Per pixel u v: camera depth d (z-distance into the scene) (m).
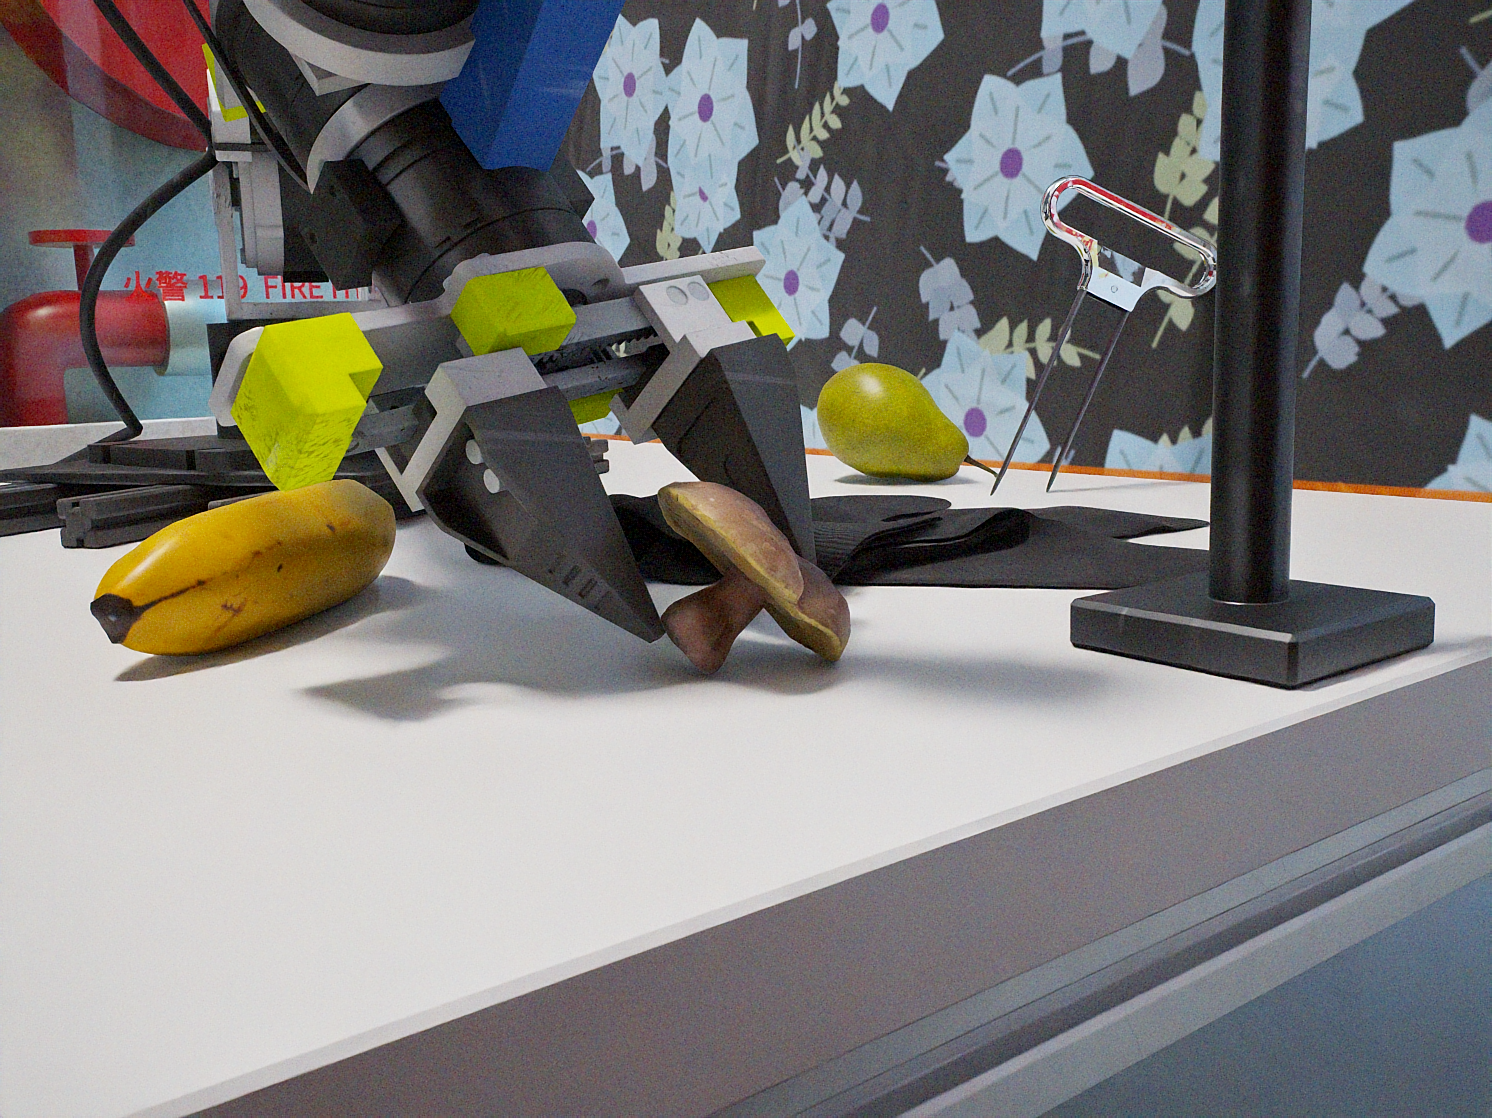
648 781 0.241
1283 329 0.308
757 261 0.394
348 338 0.290
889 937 0.206
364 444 0.306
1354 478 0.609
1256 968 0.289
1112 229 0.694
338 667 0.337
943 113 0.775
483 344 0.314
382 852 0.212
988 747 0.255
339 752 0.265
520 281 0.318
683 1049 0.184
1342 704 0.281
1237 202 0.306
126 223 0.640
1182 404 0.674
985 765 0.244
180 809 0.235
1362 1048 0.854
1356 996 0.853
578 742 0.267
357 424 0.303
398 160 0.334
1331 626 0.295
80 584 0.474
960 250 0.777
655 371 0.358
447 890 0.196
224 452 0.595
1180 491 0.638
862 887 0.201
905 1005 0.210
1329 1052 0.872
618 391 0.377
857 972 0.203
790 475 0.346
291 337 0.283
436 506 0.314
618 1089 0.178
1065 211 0.716
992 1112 0.241
